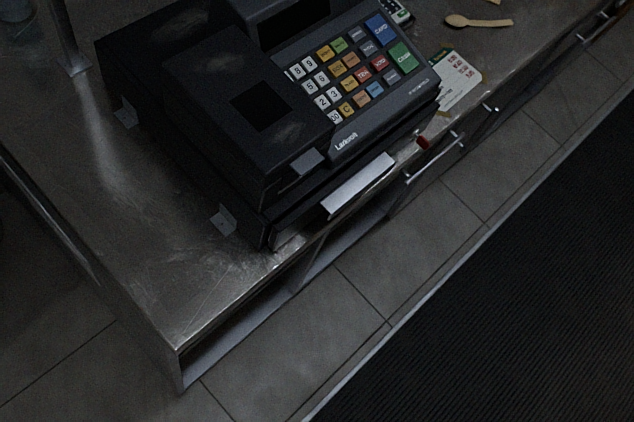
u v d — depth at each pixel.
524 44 1.197
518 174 2.184
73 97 0.917
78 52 0.919
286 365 1.682
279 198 0.787
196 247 0.849
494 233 2.041
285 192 0.786
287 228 0.802
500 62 1.158
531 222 2.097
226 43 0.752
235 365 1.651
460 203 2.068
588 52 2.582
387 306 1.831
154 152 0.904
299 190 0.809
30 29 0.957
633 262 2.114
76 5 0.999
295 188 0.809
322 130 0.722
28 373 1.529
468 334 1.847
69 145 0.879
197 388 1.602
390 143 0.894
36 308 1.606
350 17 0.898
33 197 1.060
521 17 1.233
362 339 1.765
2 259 1.646
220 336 1.551
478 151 2.193
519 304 1.935
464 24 1.174
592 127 2.378
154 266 0.823
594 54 2.584
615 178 2.282
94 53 0.963
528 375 1.829
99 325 1.622
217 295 0.823
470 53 1.151
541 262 2.031
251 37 0.783
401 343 1.786
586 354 1.904
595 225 2.154
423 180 1.684
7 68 0.915
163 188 0.880
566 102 2.411
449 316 1.861
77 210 0.836
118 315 1.348
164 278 0.818
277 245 0.841
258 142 0.695
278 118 0.716
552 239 2.083
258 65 0.747
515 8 1.242
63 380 1.540
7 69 0.915
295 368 1.683
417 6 1.180
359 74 0.864
